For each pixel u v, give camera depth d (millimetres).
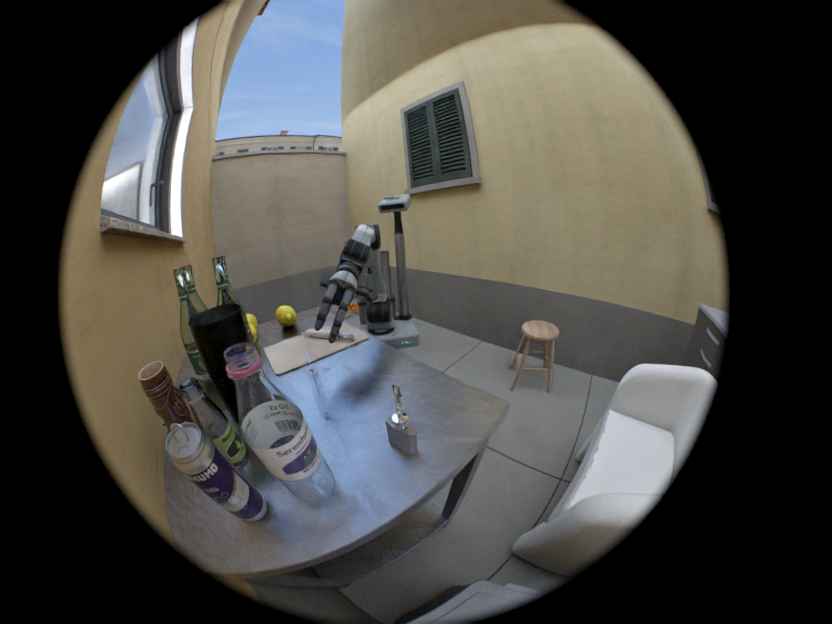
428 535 422
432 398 362
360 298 1216
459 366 1777
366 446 269
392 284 3064
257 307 2793
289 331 676
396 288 3017
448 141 1818
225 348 247
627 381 484
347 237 3585
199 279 1085
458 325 2341
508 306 1830
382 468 231
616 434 393
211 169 1906
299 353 532
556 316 1478
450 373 1701
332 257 3477
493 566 264
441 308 2478
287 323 678
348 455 252
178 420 188
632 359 915
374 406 354
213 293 1594
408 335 1079
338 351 545
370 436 288
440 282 2401
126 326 189
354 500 181
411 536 426
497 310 1930
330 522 145
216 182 2044
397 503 176
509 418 1130
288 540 106
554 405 1109
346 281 482
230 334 255
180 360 468
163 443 172
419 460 240
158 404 161
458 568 305
